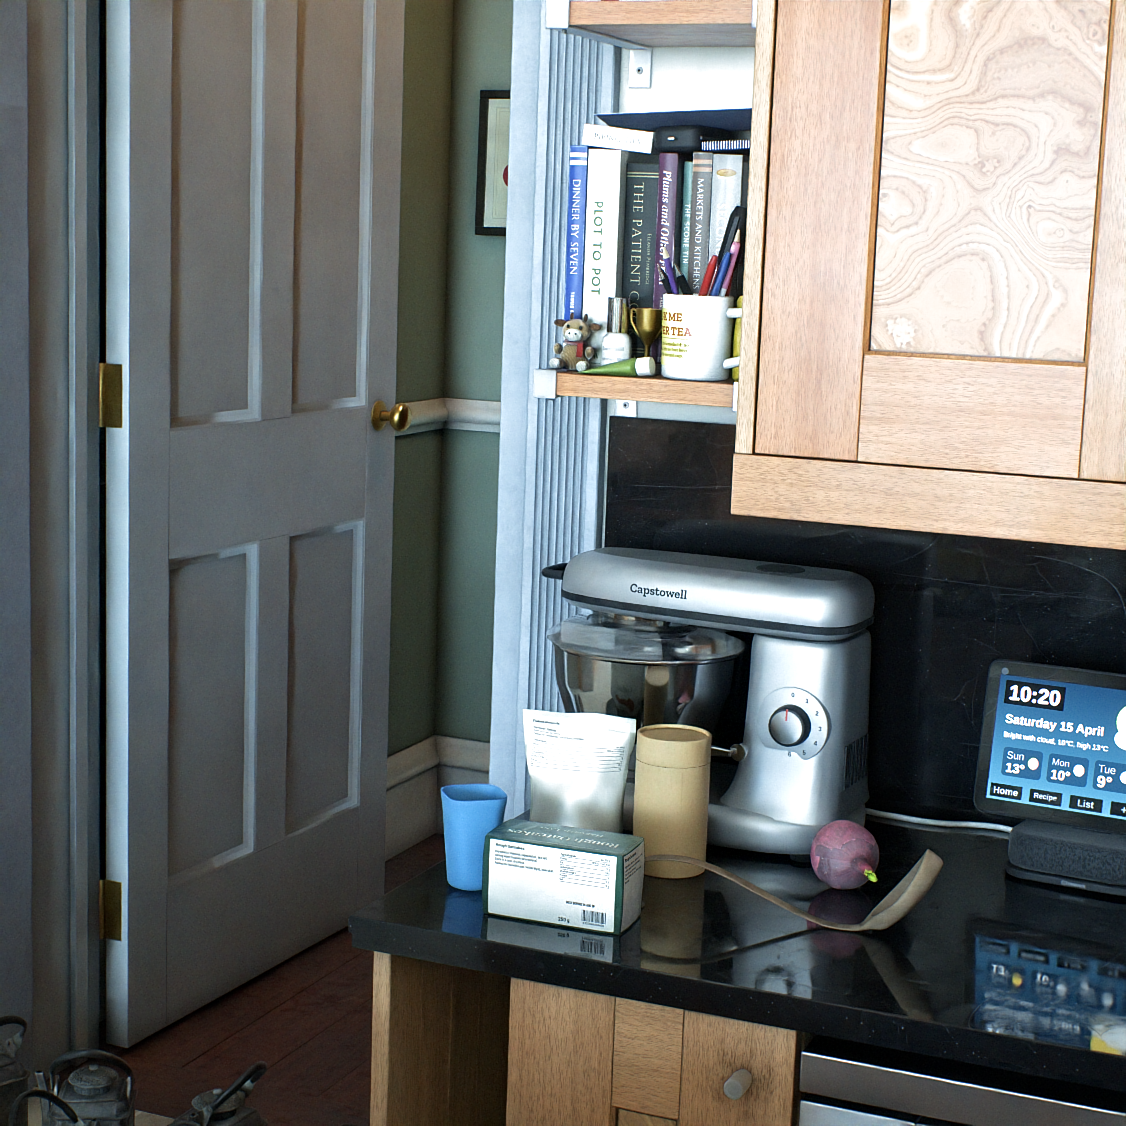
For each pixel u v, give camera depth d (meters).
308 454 3.719
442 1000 2.179
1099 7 1.965
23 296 3.007
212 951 3.598
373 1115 2.088
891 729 2.469
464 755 4.639
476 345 4.509
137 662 3.313
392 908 2.069
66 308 3.137
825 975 1.925
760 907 2.113
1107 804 2.202
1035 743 2.243
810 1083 1.891
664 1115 1.959
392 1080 2.086
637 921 2.057
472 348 4.513
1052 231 2.011
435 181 4.425
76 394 3.161
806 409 2.124
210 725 3.546
